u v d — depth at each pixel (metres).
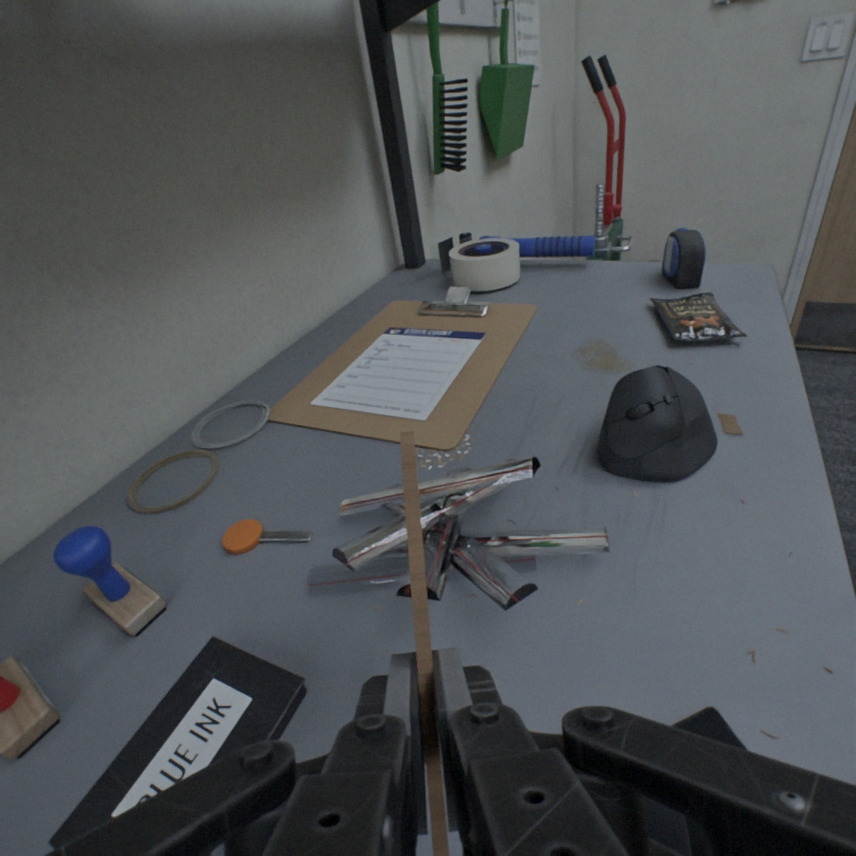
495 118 1.092
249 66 0.537
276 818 0.068
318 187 0.671
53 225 0.391
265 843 0.067
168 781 0.226
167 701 0.259
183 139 0.482
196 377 0.541
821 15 1.467
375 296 0.776
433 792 0.105
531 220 1.600
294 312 0.668
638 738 0.070
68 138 0.390
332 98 0.667
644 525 0.326
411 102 0.848
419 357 0.569
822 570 0.278
